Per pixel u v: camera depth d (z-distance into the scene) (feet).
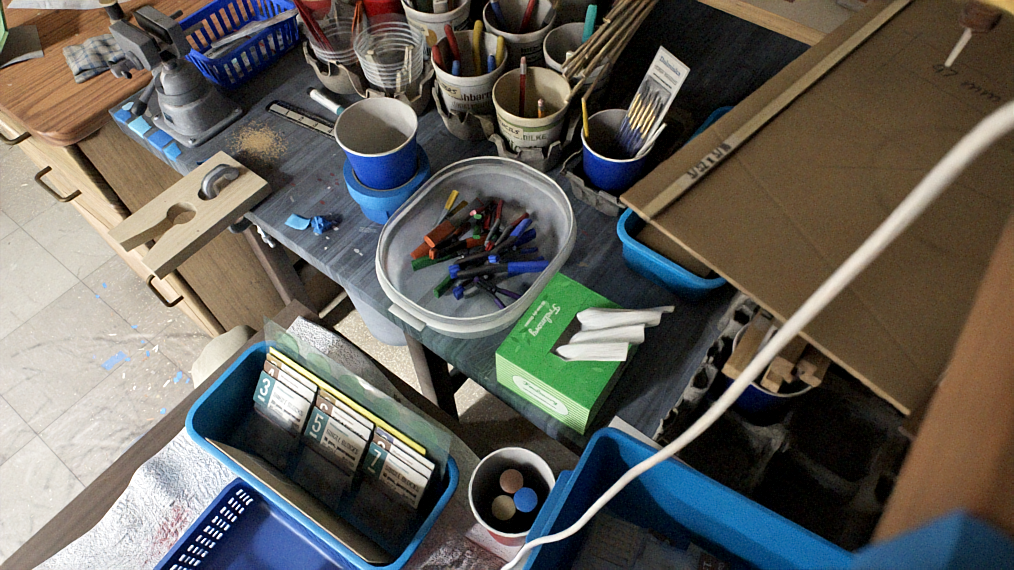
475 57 2.702
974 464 0.208
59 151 3.075
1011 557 0.186
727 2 2.256
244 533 2.060
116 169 3.203
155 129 2.888
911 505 0.235
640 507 1.562
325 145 2.824
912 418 0.599
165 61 2.600
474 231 2.430
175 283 3.926
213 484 2.152
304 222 2.580
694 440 2.065
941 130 0.818
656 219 0.741
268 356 2.127
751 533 1.369
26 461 4.678
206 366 2.669
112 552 2.033
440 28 2.761
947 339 0.652
